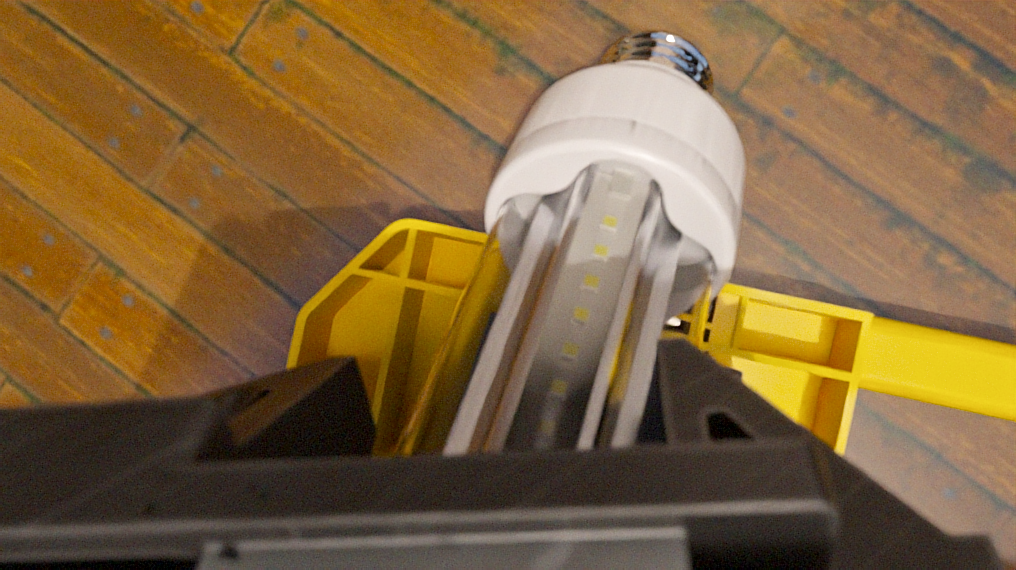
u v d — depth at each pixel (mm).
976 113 201
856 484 99
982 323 200
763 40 206
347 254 217
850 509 96
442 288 190
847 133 204
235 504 74
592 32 211
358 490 74
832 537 69
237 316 220
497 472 73
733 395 114
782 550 70
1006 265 199
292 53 219
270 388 114
